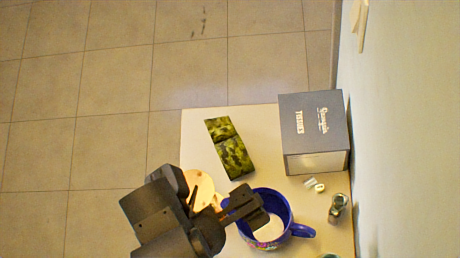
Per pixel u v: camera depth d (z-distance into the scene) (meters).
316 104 0.912
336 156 0.907
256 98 1.961
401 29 0.422
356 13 0.655
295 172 0.984
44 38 2.220
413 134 0.406
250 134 1.045
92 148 1.991
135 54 2.113
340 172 0.990
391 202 0.529
